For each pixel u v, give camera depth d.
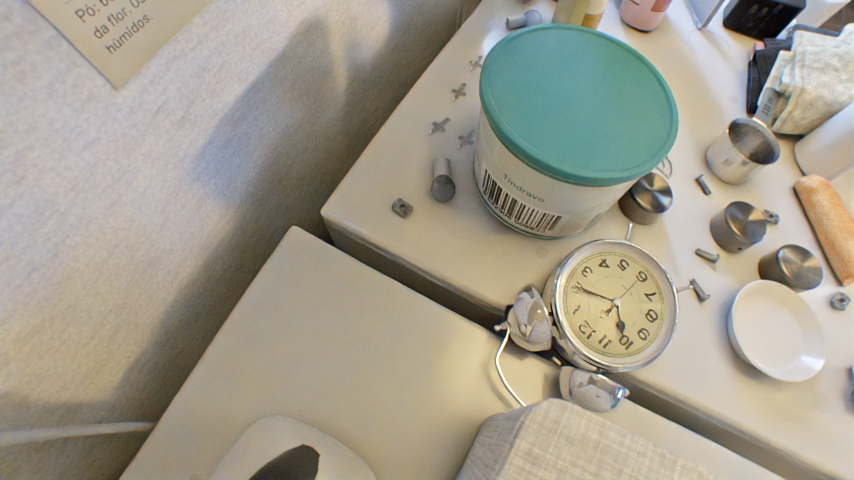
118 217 0.256
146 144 0.253
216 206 0.353
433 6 0.572
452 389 0.316
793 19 0.468
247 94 0.324
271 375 0.316
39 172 0.197
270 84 0.345
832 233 0.358
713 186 0.401
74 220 0.226
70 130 0.202
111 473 0.359
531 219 0.341
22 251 0.206
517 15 0.478
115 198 0.248
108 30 0.196
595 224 0.379
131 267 0.286
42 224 0.209
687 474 0.160
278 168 0.418
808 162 0.401
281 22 0.318
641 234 0.375
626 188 0.298
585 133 0.275
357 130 0.547
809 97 0.383
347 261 0.359
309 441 0.224
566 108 0.284
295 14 0.329
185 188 0.307
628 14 0.487
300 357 0.323
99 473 0.343
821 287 0.355
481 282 0.353
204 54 0.264
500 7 0.509
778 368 0.312
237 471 0.204
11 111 0.175
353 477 0.216
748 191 0.399
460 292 0.363
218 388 0.310
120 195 0.251
